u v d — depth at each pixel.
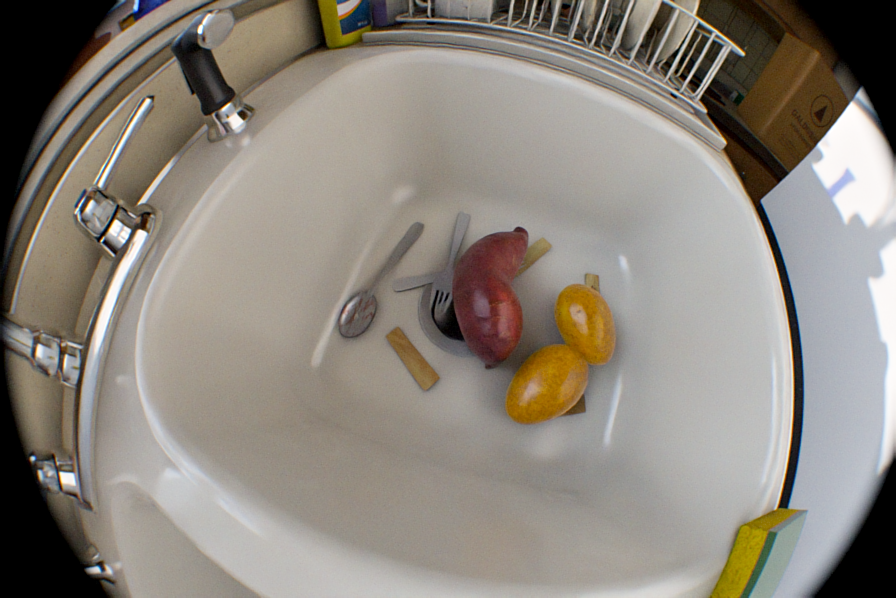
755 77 0.360
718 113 0.368
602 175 0.261
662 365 0.228
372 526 0.087
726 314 0.160
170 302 0.099
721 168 0.166
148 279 0.089
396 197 0.347
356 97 0.200
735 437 0.112
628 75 0.232
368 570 0.061
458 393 0.274
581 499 0.185
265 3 0.116
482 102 0.229
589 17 0.189
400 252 0.323
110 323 0.072
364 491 0.118
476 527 0.112
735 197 0.158
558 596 0.059
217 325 0.141
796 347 0.172
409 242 0.331
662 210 0.253
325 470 0.123
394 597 0.055
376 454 0.184
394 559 0.069
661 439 0.189
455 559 0.079
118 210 0.067
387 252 0.328
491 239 0.273
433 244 0.337
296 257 0.214
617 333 0.304
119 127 0.059
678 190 0.221
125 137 0.052
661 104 0.197
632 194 0.266
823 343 0.120
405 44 0.225
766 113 0.289
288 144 0.155
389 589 0.057
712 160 0.170
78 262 0.061
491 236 0.280
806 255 0.162
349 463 0.147
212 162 0.123
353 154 0.240
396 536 0.086
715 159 0.170
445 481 0.173
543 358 0.241
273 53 0.178
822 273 0.131
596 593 0.058
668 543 0.090
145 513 0.056
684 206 0.224
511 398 0.238
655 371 0.235
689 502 0.116
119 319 0.078
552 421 0.268
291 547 0.059
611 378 0.284
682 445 0.161
